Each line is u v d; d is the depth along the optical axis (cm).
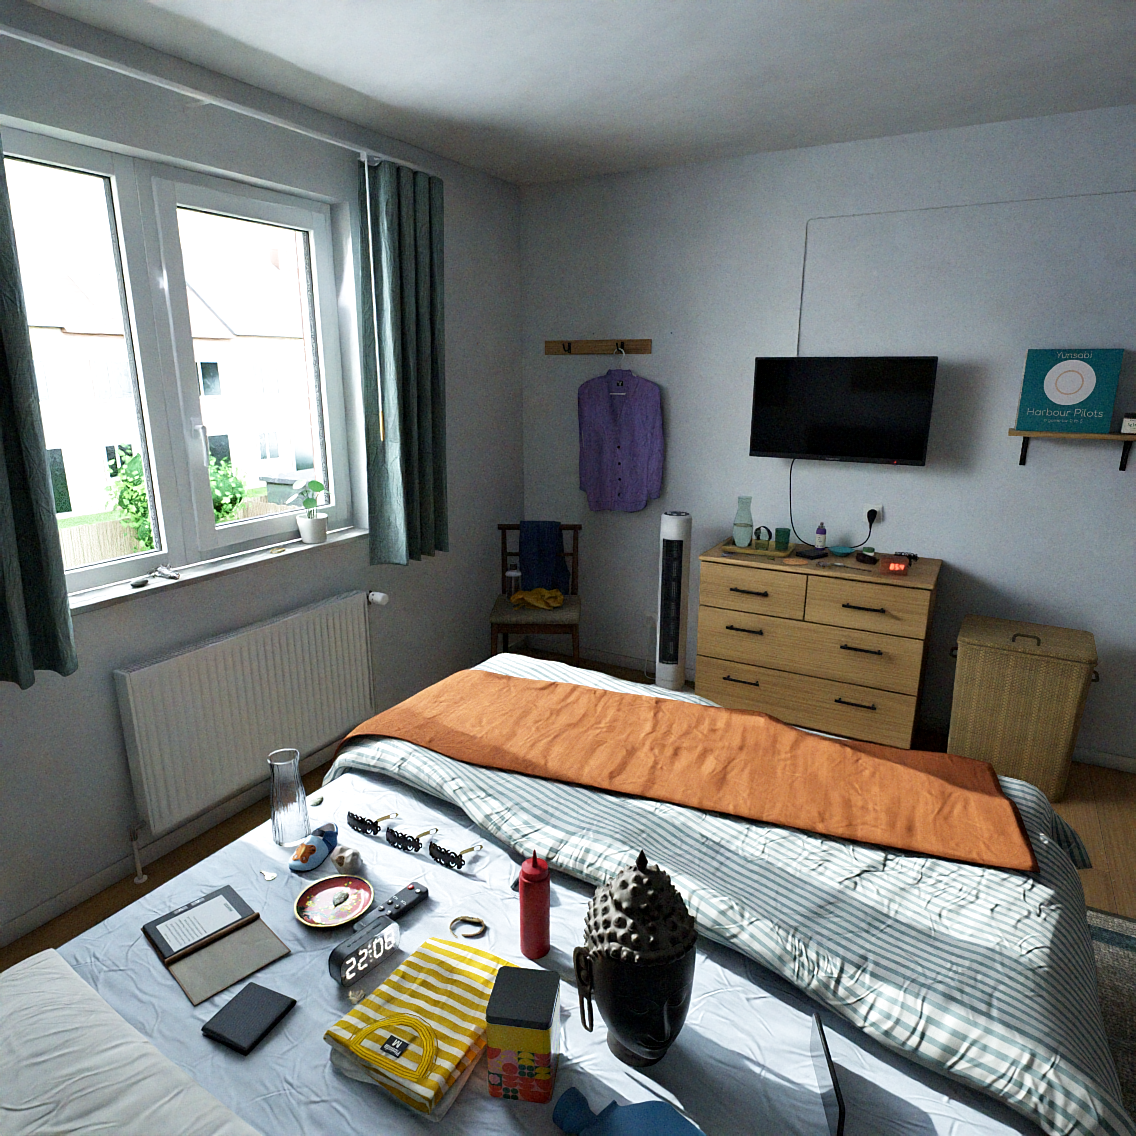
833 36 208.1
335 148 277.5
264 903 148.5
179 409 248.4
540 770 183.0
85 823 228.7
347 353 303.6
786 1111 106.9
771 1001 125.6
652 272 356.5
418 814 178.4
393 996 121.5
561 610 358.9
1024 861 148.3
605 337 375.6
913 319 307.5
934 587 303.5
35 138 202.5
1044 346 287.8
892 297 309.4
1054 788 281.4
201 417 253.5
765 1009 124.0
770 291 332.3
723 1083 111.2
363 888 151.1
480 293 363.5
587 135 297.7
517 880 153.7
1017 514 305.0
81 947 136.8
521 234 385.5
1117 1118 100.6
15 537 186.2
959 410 306.8
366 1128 104.0
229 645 253.9
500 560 408.7
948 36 207.7
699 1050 116.6
